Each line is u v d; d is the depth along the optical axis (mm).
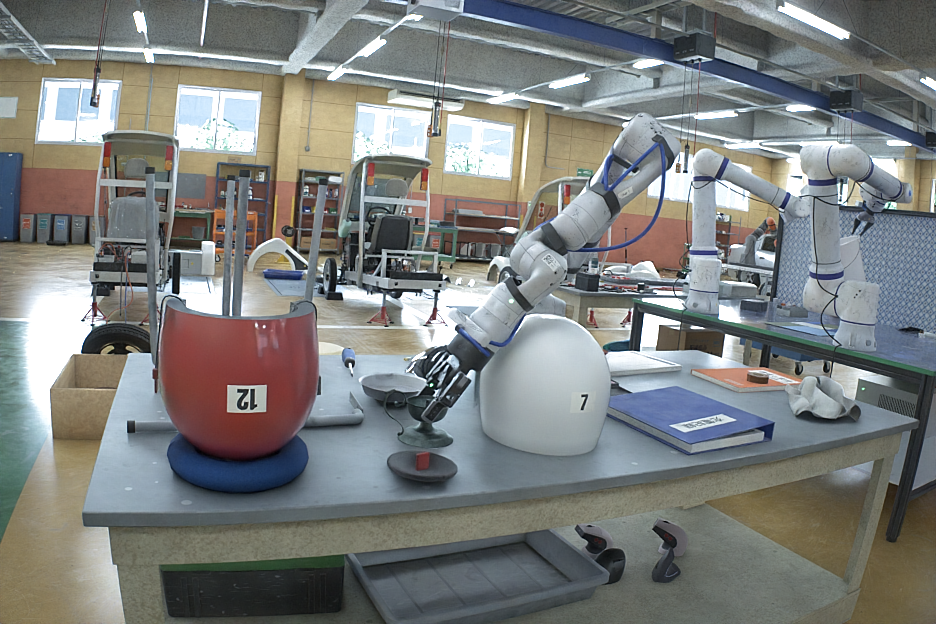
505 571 1648
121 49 11159
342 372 1590
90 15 10731
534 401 1130
